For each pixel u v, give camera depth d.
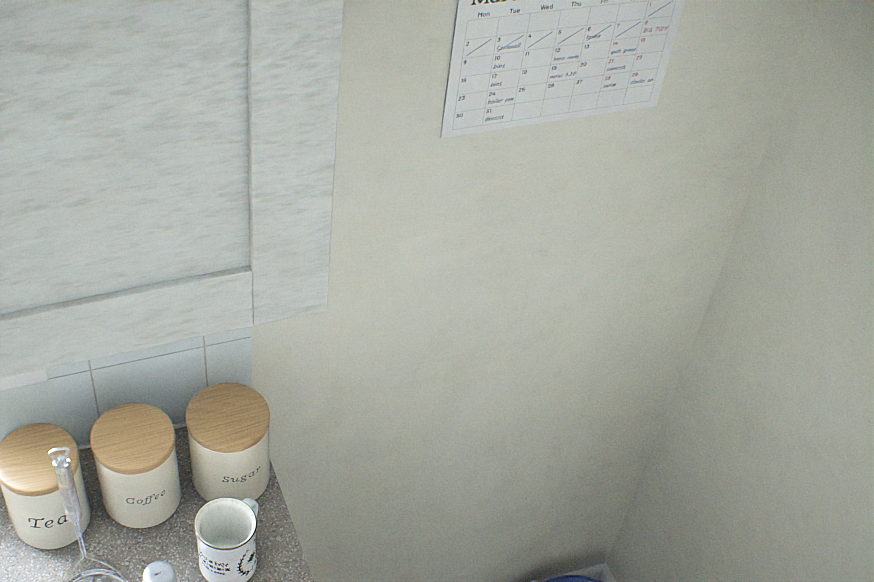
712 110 1.544
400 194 1.472
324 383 1.701
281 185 0.961
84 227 0.933
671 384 2.024
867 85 1.401
